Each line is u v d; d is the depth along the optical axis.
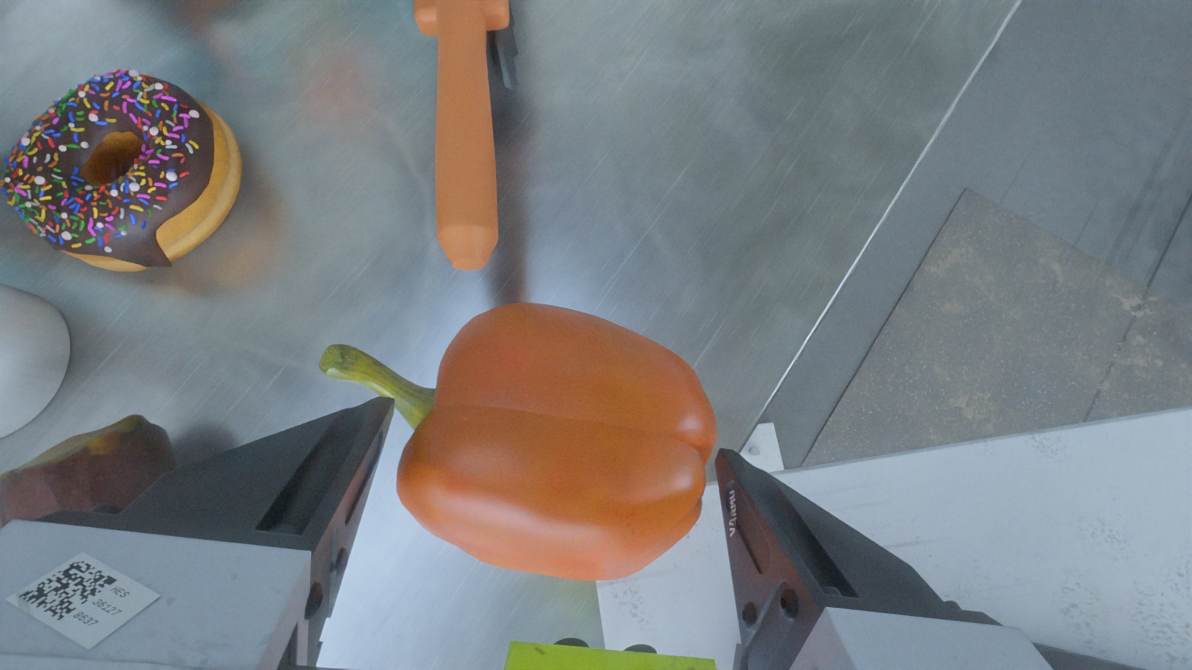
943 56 0.337
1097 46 1.348
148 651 0.074
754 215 0.312
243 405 0.290
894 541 0.235
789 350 0.292
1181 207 1.237
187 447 0.285
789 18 0.346
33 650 0.071
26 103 0.341
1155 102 1.306
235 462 0.112
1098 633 0.225
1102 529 0.235
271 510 0.103
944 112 0.327
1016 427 1.118
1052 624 0.226
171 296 0.307
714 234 0.310
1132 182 1.254
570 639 0.079
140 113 0.285
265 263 0.311
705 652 0.226
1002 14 0.344
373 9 0.354
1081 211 1.239
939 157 1.280
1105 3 1.380
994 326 1.171
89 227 0.267
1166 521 0.235
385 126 0.332
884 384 1.145
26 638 0.072
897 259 1.218
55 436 0.288
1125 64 1.334
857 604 0.112
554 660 0.074
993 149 1.282
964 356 1.156
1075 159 1.272
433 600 0.265
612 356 0.152
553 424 0.138
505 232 0.313
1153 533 0.234
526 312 0.164
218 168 0.291
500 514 0.133
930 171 1.271
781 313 0.298
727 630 0.228
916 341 1.166
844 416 1.129
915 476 0.242
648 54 0.341
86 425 0.289
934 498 0.239
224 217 0.304
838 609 0.107
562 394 0.142
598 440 0.138
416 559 0.269
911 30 0.342
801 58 0.339
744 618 0.132
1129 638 0.224
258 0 0.357
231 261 0.311
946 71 0.334
